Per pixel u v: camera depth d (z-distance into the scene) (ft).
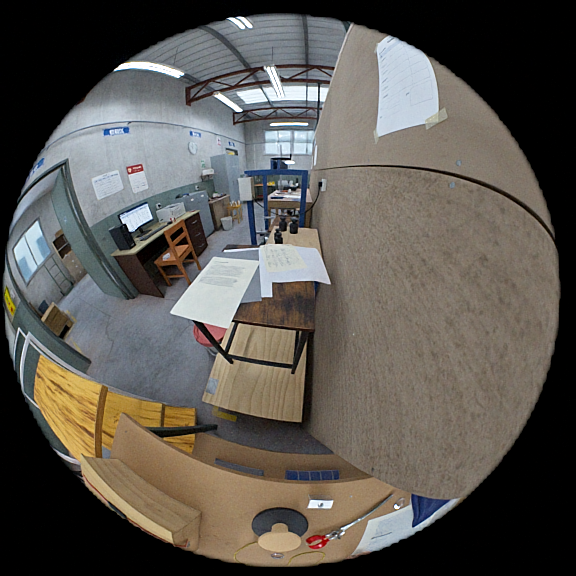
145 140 3.234
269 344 2.869
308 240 3.309
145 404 1.476
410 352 0.460
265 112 9.698
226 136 9.351
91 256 3.223
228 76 2.869
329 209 2.448
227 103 4.892
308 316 1.215
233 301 1.320
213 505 0.327
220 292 1.400
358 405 0.751
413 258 0.504
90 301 4.898
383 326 0.707
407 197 0.496
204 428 1.938
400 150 0.443
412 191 0.451
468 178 0.166
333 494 0.444
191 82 2.641
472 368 0.174
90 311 4.387
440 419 0.206
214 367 2.461
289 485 0.539
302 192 3.606
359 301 1.079
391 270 0.680
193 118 5.079
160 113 2.916
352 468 1.358
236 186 11.625
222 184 10.207
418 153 0.335
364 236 1.036
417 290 0.475
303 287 1.466
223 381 2.285
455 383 0.214
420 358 0.396
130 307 4.855
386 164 0.605
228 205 10.467
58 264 4.237
